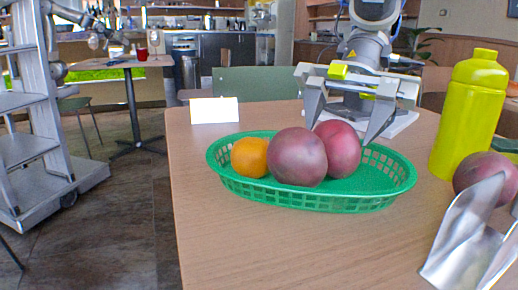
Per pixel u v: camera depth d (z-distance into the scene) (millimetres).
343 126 334
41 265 1049
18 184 1390
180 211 281
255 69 1053
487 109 298
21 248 1123
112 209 1463
